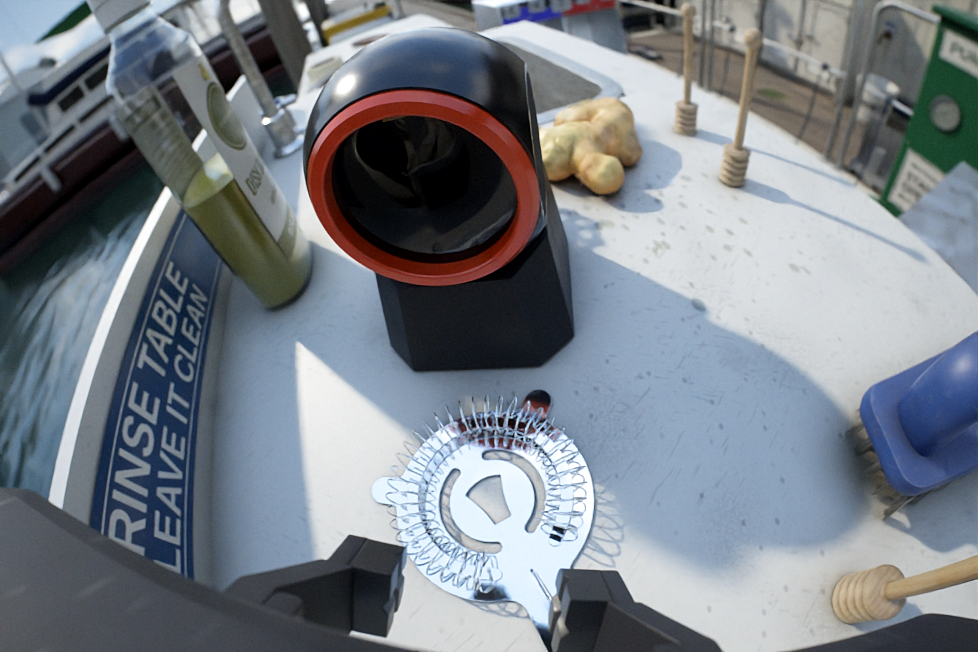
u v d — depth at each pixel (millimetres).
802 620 108
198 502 181
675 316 204
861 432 142
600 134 266
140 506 140
